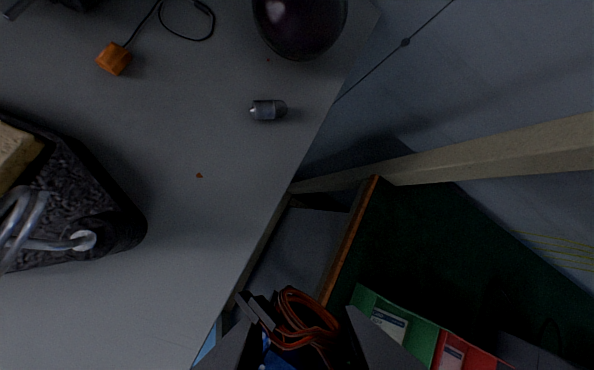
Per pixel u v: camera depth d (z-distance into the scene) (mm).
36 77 130
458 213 423
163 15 159
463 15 218
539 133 194
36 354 117
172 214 147
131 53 149
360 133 484
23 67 128
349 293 320
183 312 143
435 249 391
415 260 372
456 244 411
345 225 384
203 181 156
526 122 285
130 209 132
